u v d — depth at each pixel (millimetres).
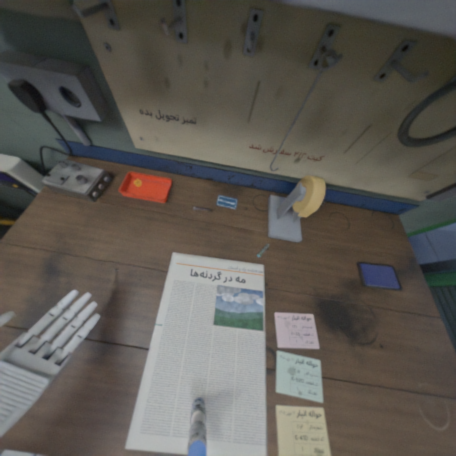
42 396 296
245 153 412
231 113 330
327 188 507
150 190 508
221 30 232
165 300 382
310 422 313
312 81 266
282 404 322
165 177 541
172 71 283
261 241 472
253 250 458
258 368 343
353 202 542
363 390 344
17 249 400
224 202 505
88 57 307
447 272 1126
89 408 295
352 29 213
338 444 305
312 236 496
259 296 405
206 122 355
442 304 1212
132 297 379
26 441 271
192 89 303
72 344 267
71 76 298
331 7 81
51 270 387
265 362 349
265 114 322
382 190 453
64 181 444
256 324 378
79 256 416
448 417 337
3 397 196
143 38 251
